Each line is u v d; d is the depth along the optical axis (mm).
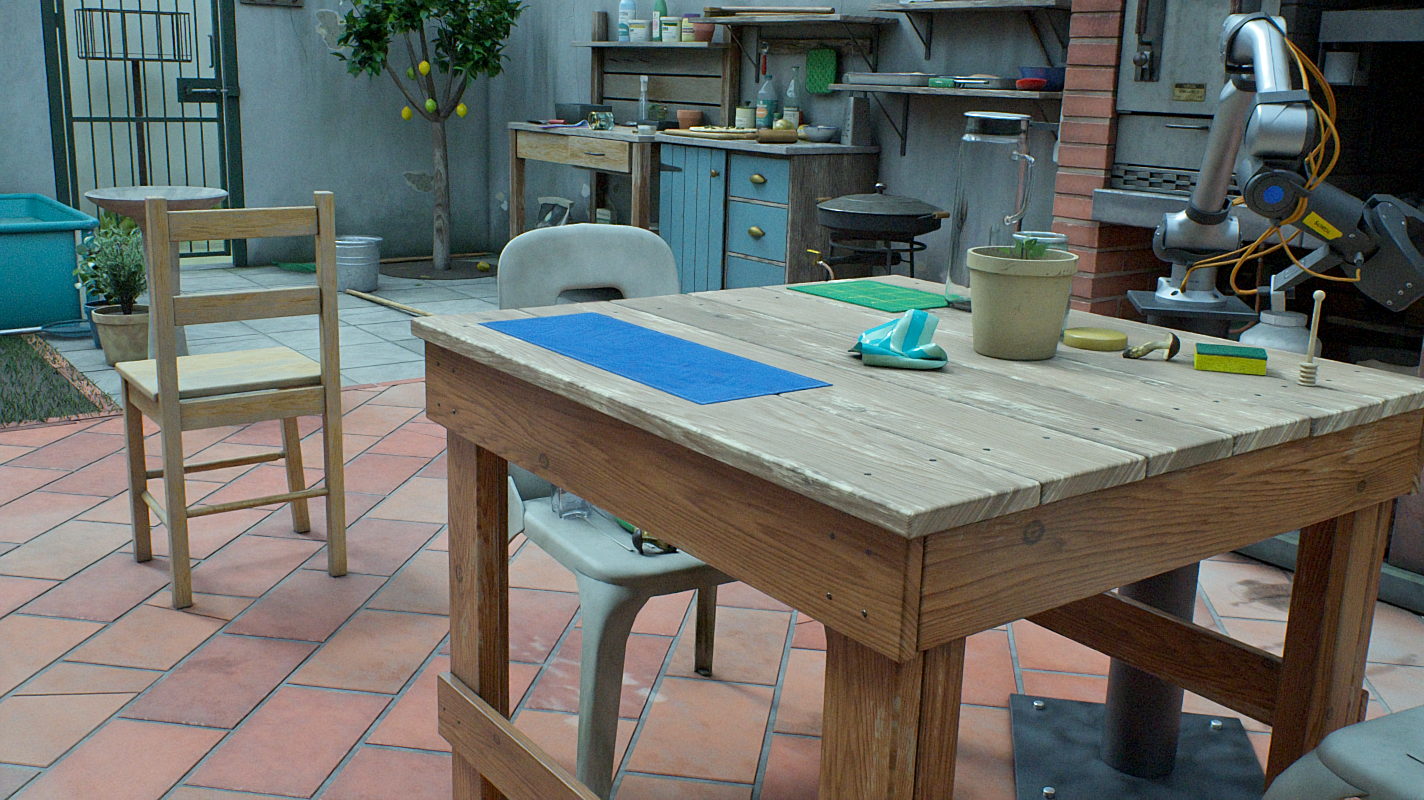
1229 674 1809
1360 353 3281
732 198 5457
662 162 5796
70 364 4909
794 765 2225
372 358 5181
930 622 1097
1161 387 1492
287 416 2840
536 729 2320
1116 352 1681
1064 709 2427
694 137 5585
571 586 2964
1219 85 3239
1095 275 3594
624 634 1870
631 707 2412
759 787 2160
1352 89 3269
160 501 3444
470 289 6843
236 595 2862
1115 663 2199
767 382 1454
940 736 1168
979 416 1340
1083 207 3587
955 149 5059
